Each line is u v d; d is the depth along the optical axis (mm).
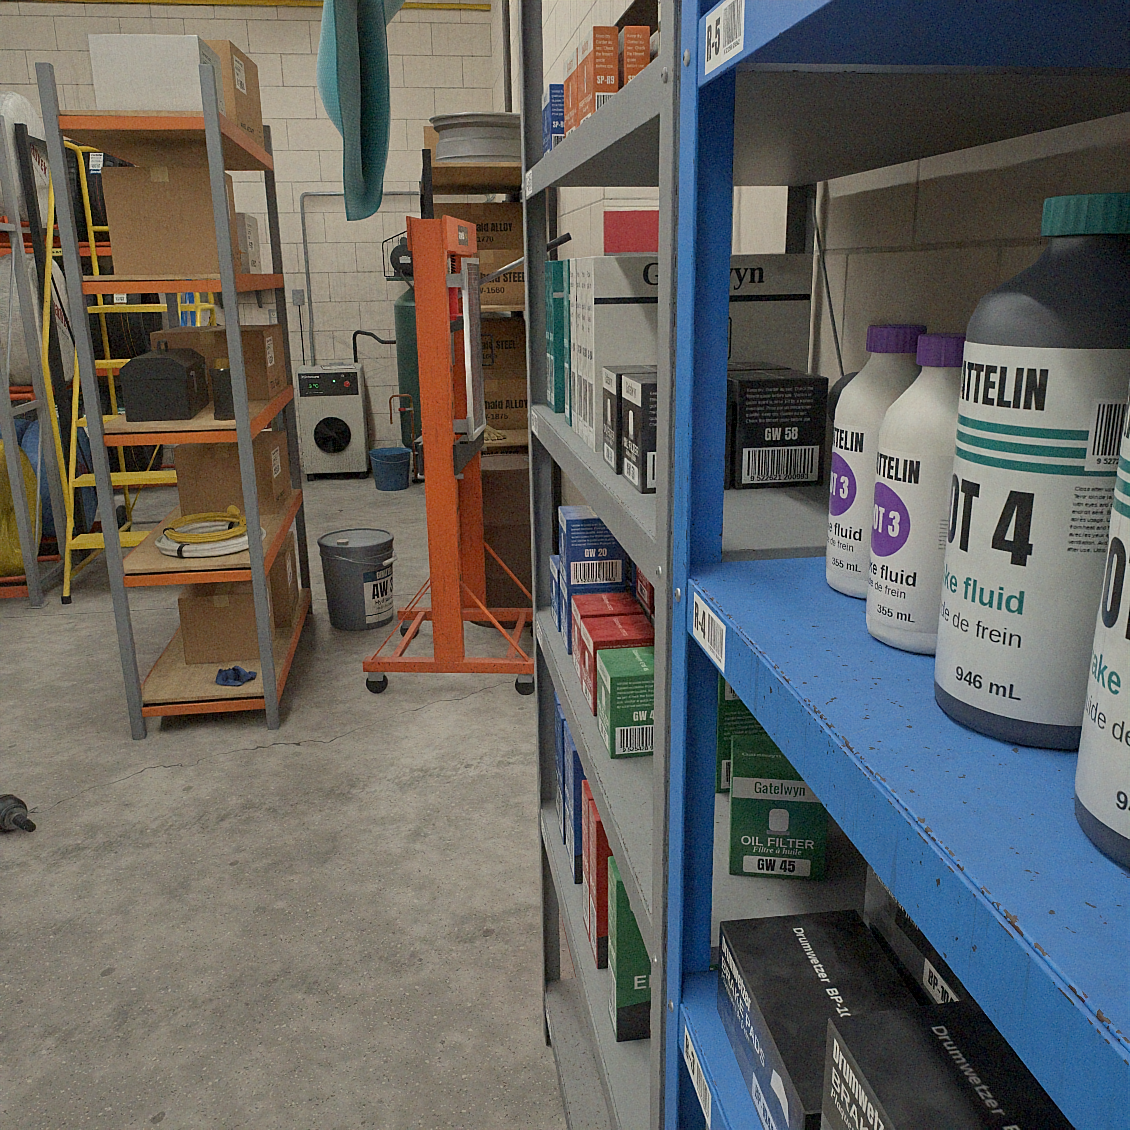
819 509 870
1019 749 433
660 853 811
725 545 761
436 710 3386
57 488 4816
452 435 3250
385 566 4146
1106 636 344
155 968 2141
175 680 3358
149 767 3022
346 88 2682
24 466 4728
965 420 431
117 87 2885
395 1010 2008
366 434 7408
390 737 3194
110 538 3023
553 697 1754
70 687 3625
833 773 450
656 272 1114
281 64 6855
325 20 2924
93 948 2208
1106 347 382
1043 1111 477
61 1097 1807
